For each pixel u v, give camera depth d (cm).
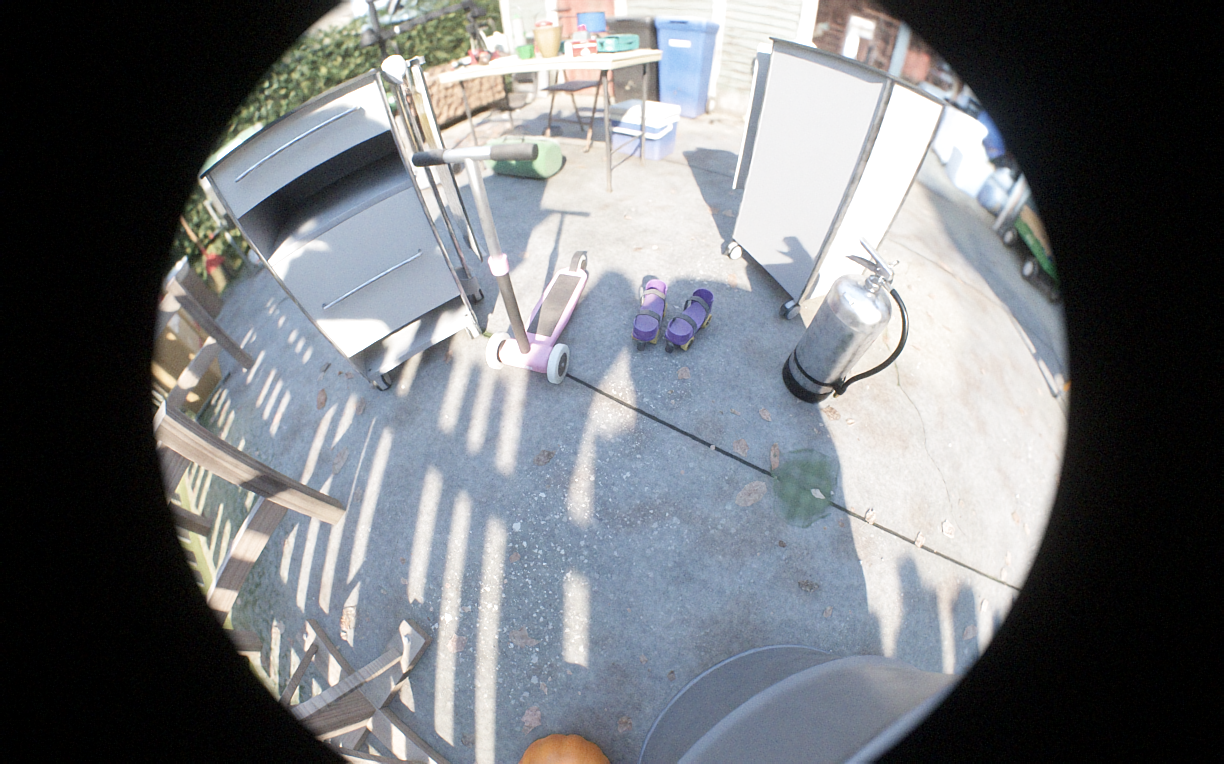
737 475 85.1
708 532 77.4
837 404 95.3
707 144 218.6
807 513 77.6
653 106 178.9
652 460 88.6
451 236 94.2
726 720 34.5
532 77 313.8
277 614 58.9
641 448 90.6
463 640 63.1
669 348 103.7
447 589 70.1
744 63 227.3
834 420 92.3
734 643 62.1
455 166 196.9
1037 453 74.7
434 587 70.1
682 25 186.7
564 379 103.6
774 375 102.1
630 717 53.8
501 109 317.7
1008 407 88.6
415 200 67.6
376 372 94.0
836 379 84.1
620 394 100.1
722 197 167.2
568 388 101.8
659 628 65.4
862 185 70.1
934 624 54.4
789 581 68.8
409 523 79.1
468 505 82.4
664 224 150.6
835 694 28.1
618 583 71.6
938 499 74.4
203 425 95.0
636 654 62.3
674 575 72.1
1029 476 70.6
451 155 51.5
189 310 74.9
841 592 65.4
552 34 108.9
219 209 118.7
